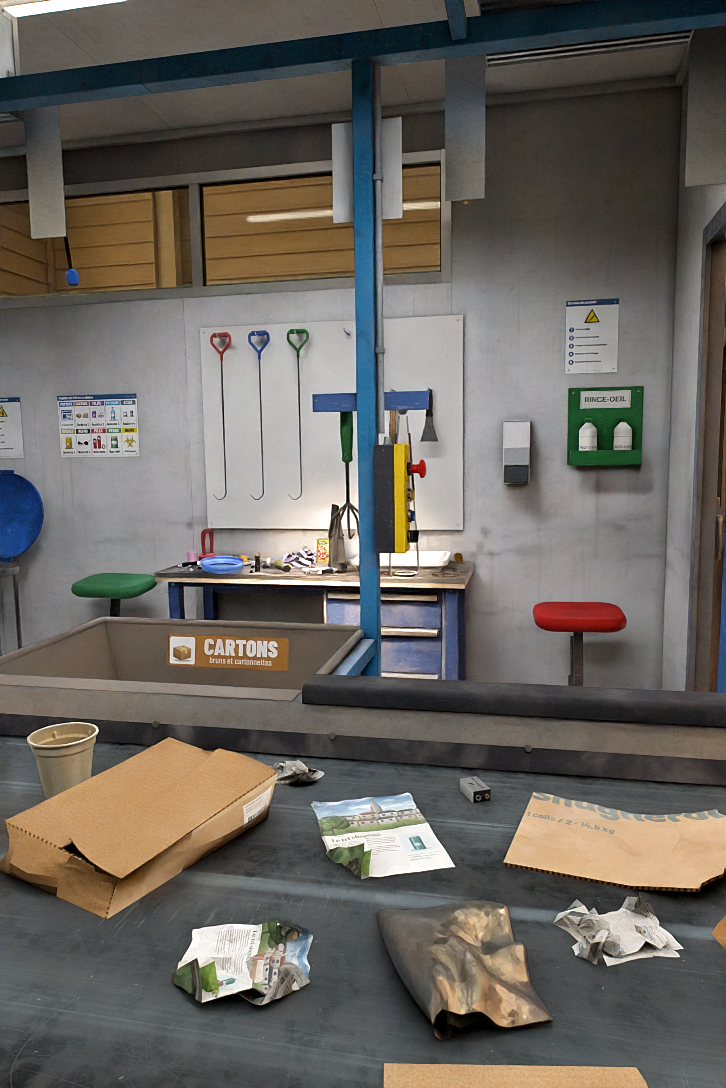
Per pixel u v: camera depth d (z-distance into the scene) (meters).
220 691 1.308
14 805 1.061
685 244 2.921
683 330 2.938
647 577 3.293
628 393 3.209
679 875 0.842
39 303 3.716
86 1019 0.658
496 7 1.491
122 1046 0.627
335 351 3.431
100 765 1.193
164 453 3.682
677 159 3.069
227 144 3.434
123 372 3.674
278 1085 0.586
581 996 0.676
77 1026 0.650
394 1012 0.660
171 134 3.451
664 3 1.440
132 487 3.739
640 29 1.476
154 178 3.520
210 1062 0.609
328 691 1.232
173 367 3.618
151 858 0.846
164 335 3.608
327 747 1.210
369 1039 0.631
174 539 3.727
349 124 1.635
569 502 3.321
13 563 3.736
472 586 3.454
